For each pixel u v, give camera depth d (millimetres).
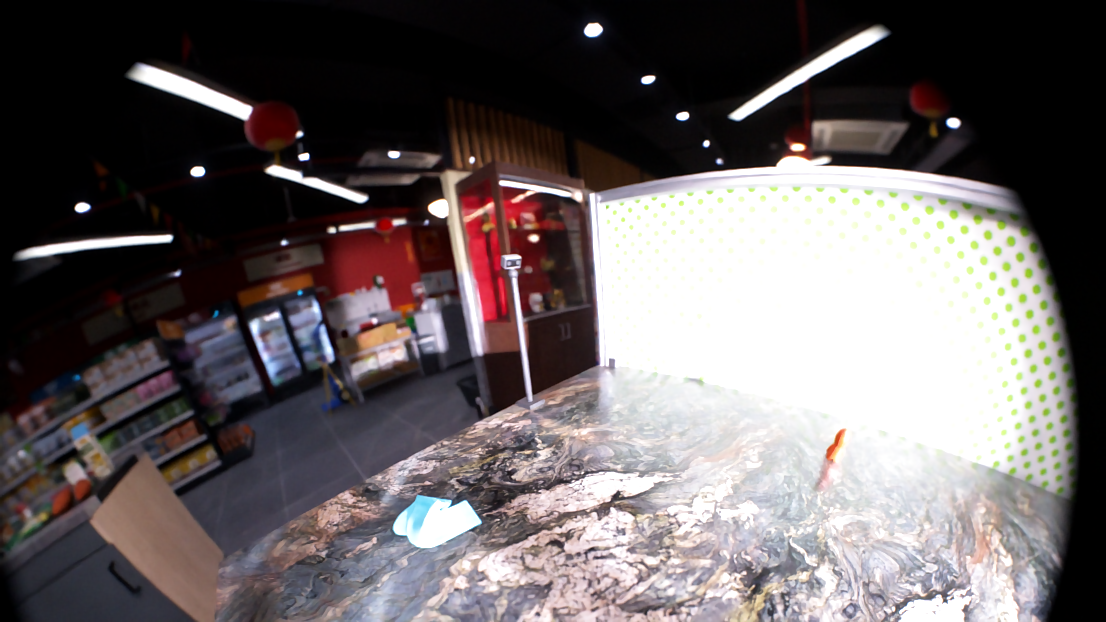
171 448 1892
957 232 210
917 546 245
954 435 351
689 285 757
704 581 319
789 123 1906
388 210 4116
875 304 419
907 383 420
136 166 611
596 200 777
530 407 811
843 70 751
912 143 1175
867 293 423
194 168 886
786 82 930
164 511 806
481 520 472
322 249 4472
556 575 366
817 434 535
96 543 405
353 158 2102
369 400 3435
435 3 551
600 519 442
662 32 1058
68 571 316
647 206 715
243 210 2682
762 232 542
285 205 3155
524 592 349
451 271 6613
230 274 3456
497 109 1538
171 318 2943
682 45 1162
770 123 2036
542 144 1932
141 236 1314
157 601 558
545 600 336
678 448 573
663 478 502
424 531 439
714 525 391
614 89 1377
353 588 366
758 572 309
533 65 1111
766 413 647
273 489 1921
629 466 546
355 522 492
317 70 875
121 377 1391
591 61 1074
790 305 579
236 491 1951
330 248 4572
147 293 2502
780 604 264
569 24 763
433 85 1203
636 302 910
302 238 3856
